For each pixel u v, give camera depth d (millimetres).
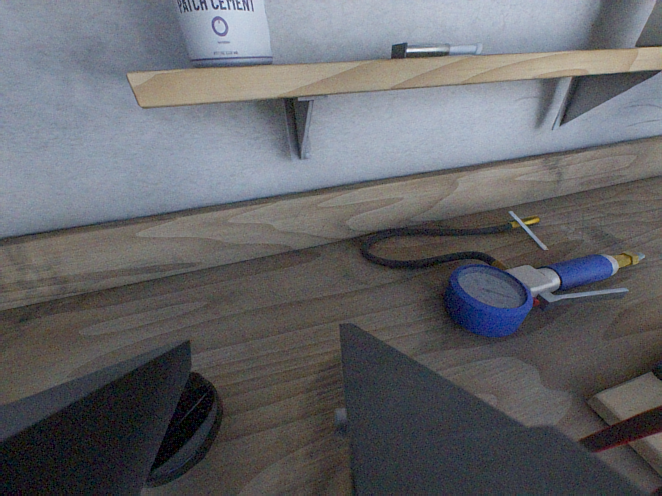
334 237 389
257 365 237
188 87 159
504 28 322
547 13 327
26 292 301
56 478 53
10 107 234
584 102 359
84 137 260
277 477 172
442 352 241
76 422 58
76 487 56
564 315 269
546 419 193
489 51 331
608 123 460
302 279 330
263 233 350
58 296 315
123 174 287
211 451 185
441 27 301
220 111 282
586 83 353
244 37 174
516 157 440
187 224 313
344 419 57
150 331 273
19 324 288
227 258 355
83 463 58
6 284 290
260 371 232
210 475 174
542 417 194
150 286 330
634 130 489
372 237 384
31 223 287
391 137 355
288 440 189
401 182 371
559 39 350
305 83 176
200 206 331
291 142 294
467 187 412
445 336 254
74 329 279
